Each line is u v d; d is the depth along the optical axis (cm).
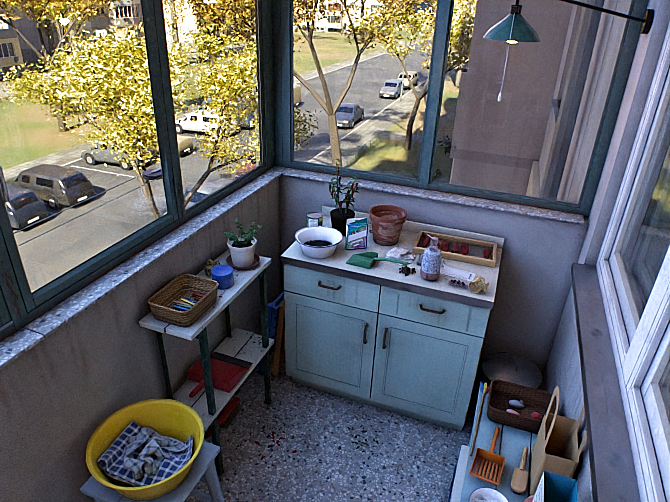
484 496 149.0
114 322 159.9
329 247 209.9
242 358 219.7
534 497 135.9
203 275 197.6
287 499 197.5
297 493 200.1
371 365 225.0
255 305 260.1
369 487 203.7
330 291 214.9
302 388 254.3
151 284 174.4
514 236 225.2
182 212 191.0
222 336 232.1
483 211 225.4
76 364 147.2
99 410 160.6
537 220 218.2
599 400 133.8
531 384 222.8
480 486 154.8
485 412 183.2
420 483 206.0
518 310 240.6
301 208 260.2
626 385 133.0
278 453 217.6
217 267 191.4
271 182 249.6
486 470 160.2
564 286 226.8
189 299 179.5
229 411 230.6
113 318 159.0
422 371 215.9
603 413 129.5
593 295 181.7
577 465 140.9
